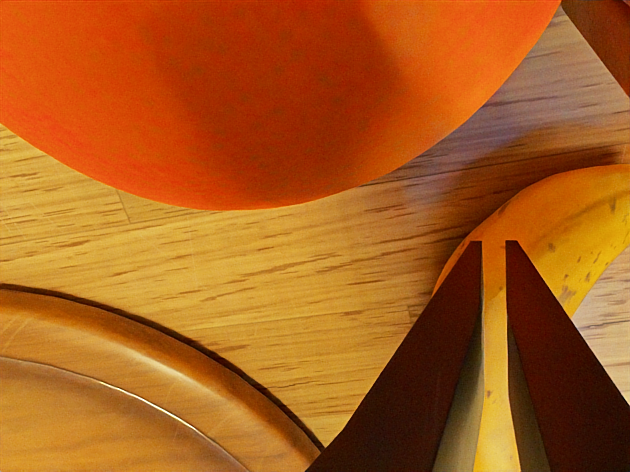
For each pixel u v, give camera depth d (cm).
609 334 21.1
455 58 7.1
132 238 22.0
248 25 6.1
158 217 21.5
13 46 6.8
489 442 19.5
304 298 22.2
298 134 7.2
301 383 23.9
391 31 6.4
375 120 7.4
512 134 18.5
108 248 22.4
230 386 23.1
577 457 6.4
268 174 8.0
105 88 6.8
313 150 7.6
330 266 21.4
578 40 17.1
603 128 18.1
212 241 21.6
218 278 22.3
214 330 23.4
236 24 6.1
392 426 7.1
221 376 23.2
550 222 16.9
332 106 7.0
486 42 7.2
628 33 10.1
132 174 8.1
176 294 22.9
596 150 18.4
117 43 6.4
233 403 22.9
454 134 18.8
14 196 21.9
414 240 20.5
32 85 7.1
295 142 7.4
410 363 7.8
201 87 6.6
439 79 7.2
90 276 23.0
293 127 7.1
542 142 18.5
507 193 19.4
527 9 7.3
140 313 23.5
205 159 7.5
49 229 22.4
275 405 24.1
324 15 6.1
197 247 21.8
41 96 7.2
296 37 6.2
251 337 23.3
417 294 21.4
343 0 6.1
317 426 24.8
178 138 7.2
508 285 8.8
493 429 19.2
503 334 17.7
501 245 17.4
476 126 18.6
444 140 18.9
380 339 22.5
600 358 21.6
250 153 7.5
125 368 22.6
